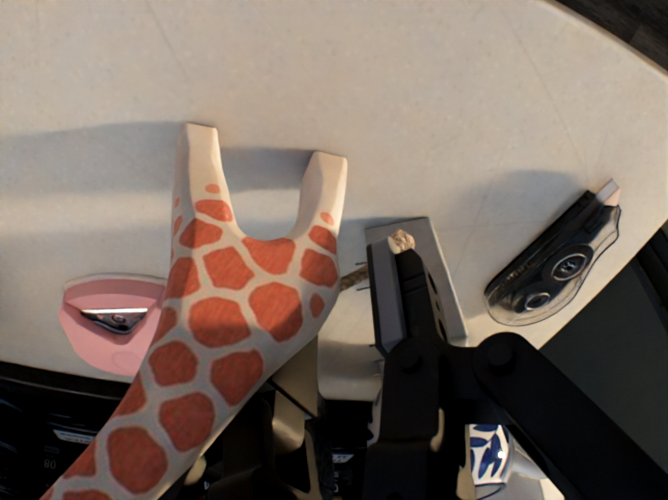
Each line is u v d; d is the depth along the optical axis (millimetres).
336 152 154
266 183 160
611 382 1259
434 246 170
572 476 59
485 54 130
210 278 97
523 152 161
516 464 207
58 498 58
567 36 125
